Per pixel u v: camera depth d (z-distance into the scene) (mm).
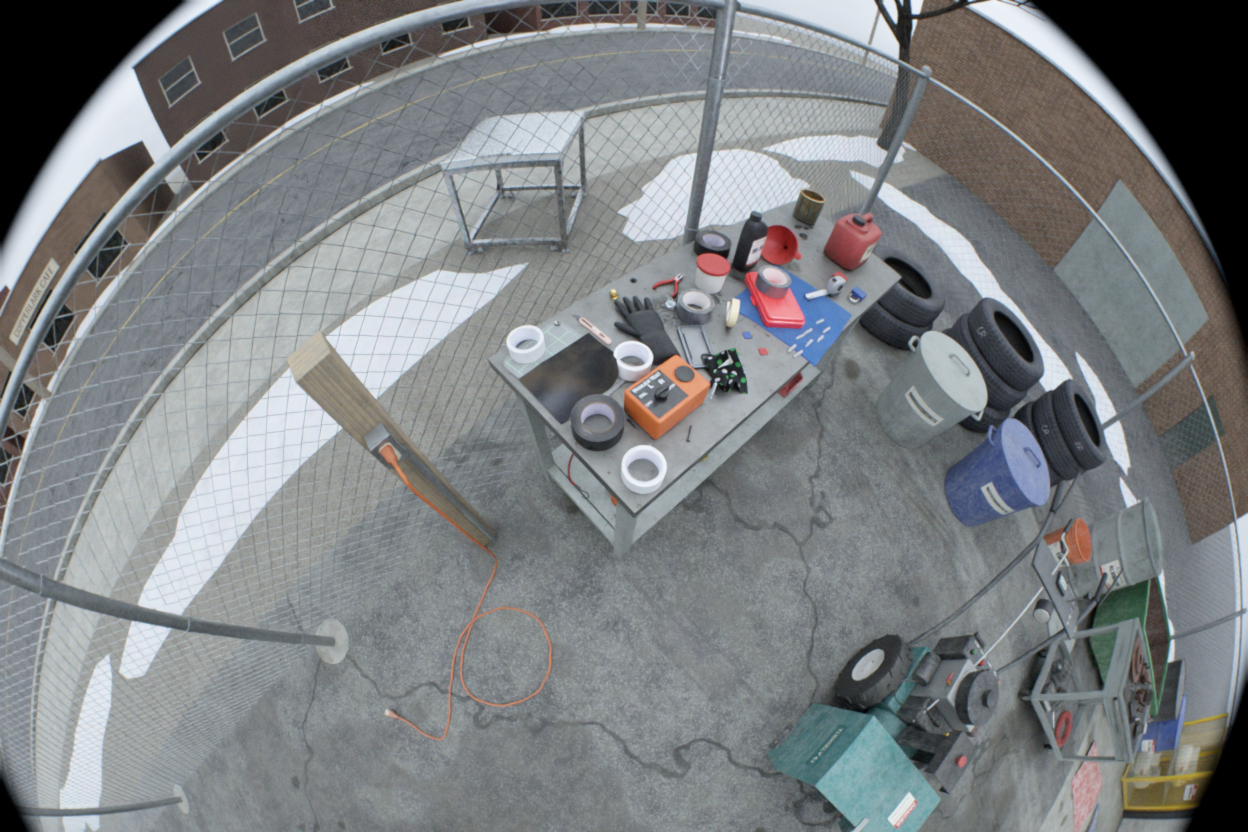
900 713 1200
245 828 1246
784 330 1099
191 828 1137
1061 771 1218
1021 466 1321
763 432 1999
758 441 1983
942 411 1562
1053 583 880
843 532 1833
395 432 890
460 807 1440
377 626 1692
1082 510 1870
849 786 1030
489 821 1424
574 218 2425
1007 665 1088
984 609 1679
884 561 1784
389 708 1575
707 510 1869
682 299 1064
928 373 1508
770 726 1560
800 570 1778
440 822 1409
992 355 1571
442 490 1187
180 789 1231
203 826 1173
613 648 1680
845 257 1171
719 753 1530
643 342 1045
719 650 1673
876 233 1082
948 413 1545
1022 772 1302
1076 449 1289
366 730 1534
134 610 571
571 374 1032
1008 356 1467
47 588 245
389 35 248
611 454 965
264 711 1515
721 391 1023
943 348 1514
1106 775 1024
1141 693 572
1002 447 1378
